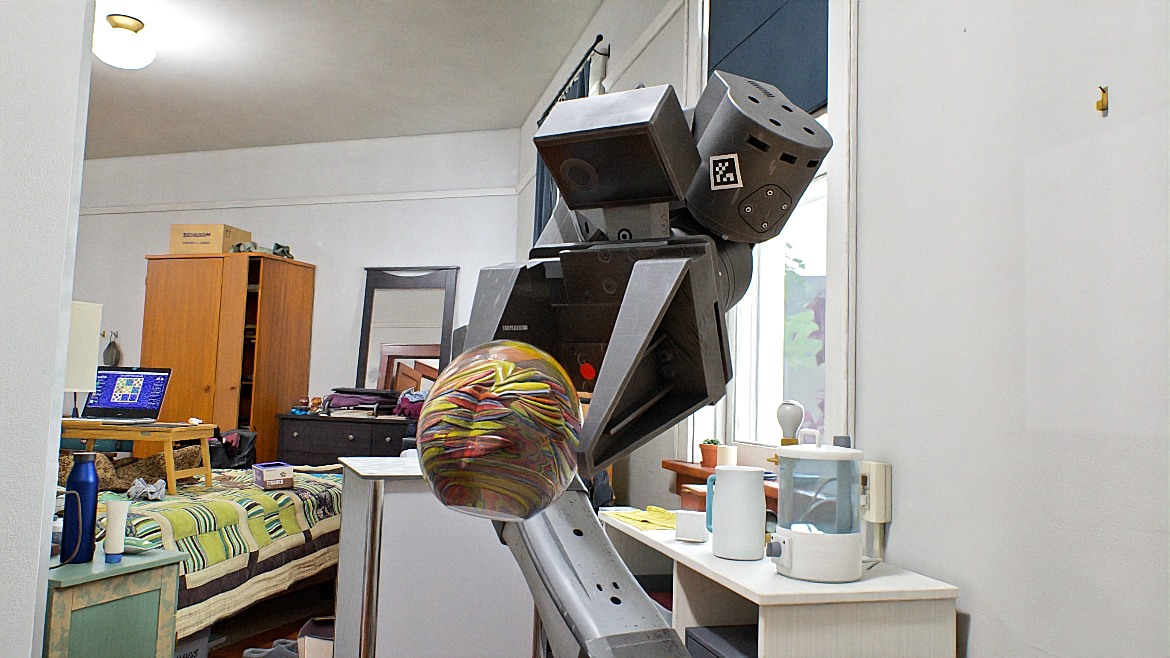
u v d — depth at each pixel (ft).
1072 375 4.248
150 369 12.268
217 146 22.246
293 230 21.586
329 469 14.078
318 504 11.921
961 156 5.126
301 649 8.436
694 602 5.785
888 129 5.858
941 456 5.154
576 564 1.802
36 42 3.518
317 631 9.042
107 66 16.786
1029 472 4.482
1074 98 4.329
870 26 6.138
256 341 19.284
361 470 6.112
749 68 8.145
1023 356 4.565
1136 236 3.940
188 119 20.025
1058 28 4.455
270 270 19.666
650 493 10.052
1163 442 3.753
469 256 19.941
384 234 20.726
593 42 13.779
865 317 6.002
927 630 4.759
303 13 14.095
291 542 11.171
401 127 20.104
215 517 10.112
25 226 3.477
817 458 4.826
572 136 1.320
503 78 16.733
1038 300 4.486
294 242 21.543
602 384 1.127
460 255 20.018
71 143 3.672
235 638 11.626
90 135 21.617
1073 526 4.193
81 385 7.142
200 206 22.539
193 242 20.479
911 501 5.404
